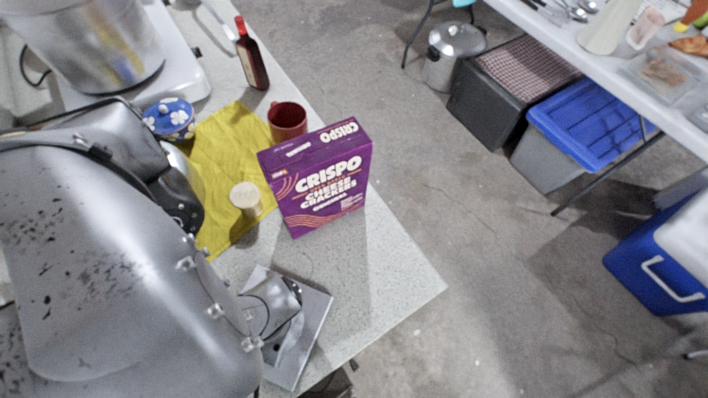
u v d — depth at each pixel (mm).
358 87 2073
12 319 76
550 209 1685
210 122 726
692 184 1522
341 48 2258
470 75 1695
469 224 1623
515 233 1609
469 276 1491
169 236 97
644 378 1310
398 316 539
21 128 201
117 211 91
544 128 1449
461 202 1684
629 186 1779
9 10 493
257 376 96
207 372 78
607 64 1107
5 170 96
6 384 66
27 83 765
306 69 2137
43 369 67
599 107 1522
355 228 615
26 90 754
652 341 1382
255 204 569
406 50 2048
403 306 547
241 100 766
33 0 503
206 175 658
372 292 557
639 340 1382
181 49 743
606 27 1065
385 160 1797
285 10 2453
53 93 753
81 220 85
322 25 2379
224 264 570
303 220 542
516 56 1718
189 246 104
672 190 1609
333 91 2046
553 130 1426
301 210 508
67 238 82
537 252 1563
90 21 537
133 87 670
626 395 1277
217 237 593
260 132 718
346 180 500
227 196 635
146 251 84
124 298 74
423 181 1739
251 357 97
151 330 73
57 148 110
